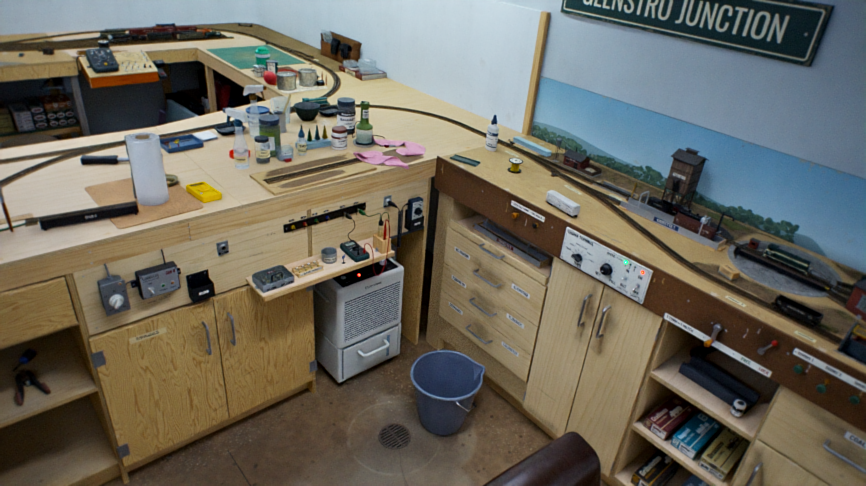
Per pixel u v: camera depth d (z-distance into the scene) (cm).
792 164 203.8
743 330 169.5
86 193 202.1
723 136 219.3
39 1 391.6
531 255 245.5
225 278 212.2
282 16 449.3
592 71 256.0
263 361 239.4
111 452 220.6
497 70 295.4
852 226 194.9
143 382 206.6
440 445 250.6
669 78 230.3
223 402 234.9
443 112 314.1
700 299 177.4
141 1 430.4
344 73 368.5
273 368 244.8
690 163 214.3
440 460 243.8
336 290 247.7
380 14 355.9
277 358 243.8
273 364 243.8
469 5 298.0
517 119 294.0
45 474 210.4
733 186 221.5
